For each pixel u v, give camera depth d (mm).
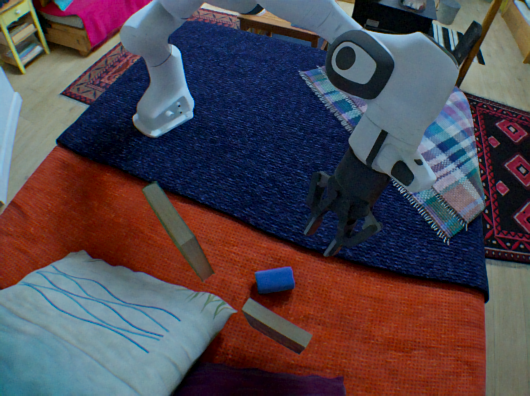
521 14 3620
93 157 780
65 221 637
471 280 775
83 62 1892
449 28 3431
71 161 758
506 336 1199
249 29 2587
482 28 2175
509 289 1383
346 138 1070
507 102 2600
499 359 1115
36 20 1654
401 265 776
